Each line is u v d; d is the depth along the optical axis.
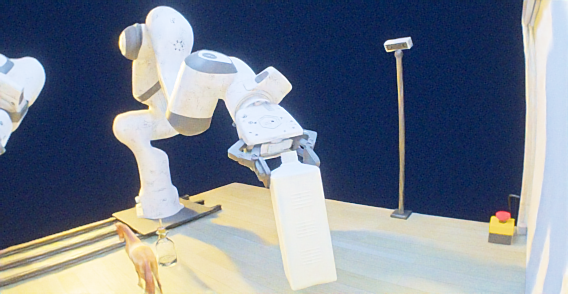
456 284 0.614
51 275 0.713
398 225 0.965
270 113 0.574
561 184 0.327
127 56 0.856
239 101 0.599
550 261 0.325
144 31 0.828
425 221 0.969
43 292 0.628
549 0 0.372
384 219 1.025
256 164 0.499
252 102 0.585
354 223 1.018
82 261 0.807
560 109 0.359
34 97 0.566
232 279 0.733
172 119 0.642
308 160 0.529
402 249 0.810
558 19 0.322
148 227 1.007
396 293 0.621
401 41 0.926
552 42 0.398
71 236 0.974
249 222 1.092
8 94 0.461
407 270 0.704
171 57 0.740
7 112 0.474
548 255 0.349
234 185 1.578
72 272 0.740
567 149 0.303
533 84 0.724
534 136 0.742
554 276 0.279
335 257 0.809
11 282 0.637
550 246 0.346
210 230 1.037
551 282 0.288
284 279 0.723
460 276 0.641
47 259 0.801
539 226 0.502
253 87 0.596
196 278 0.739
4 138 0.444
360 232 0.946
